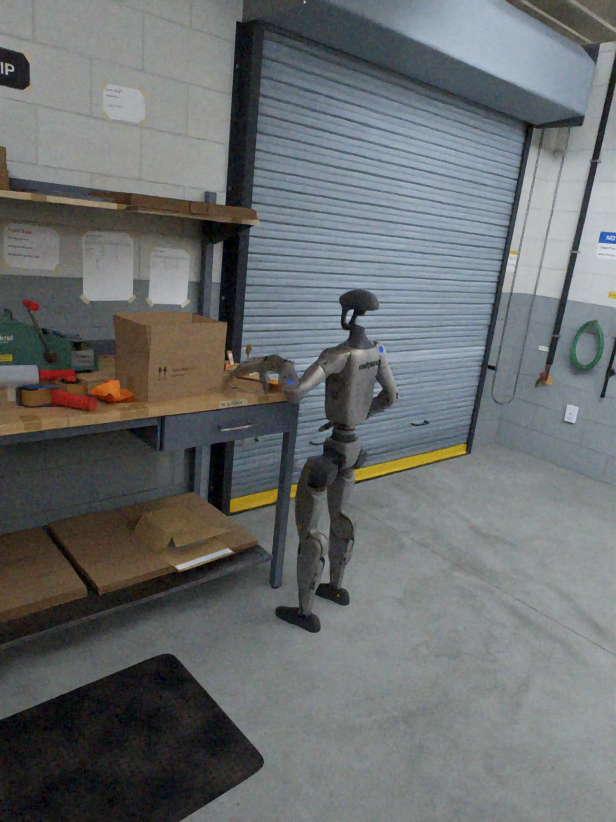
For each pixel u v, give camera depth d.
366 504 3.543
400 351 3.808
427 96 3.329
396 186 3.365
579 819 1.690
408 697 2.074
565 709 2.098
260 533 3.074
